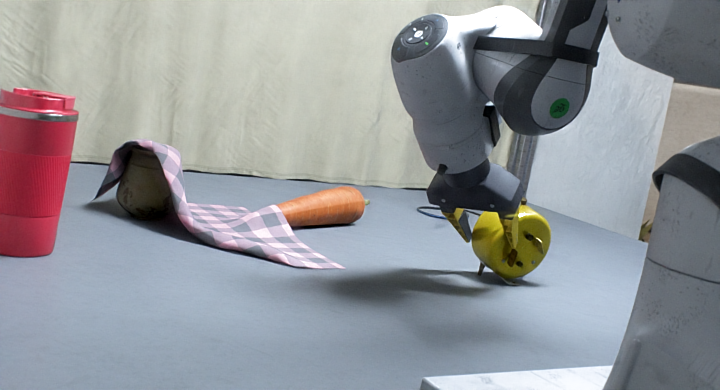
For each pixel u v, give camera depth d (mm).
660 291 657
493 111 1025
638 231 2408
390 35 1829
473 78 997
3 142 906
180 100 1634
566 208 2254
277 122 1740
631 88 2280
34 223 929
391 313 964
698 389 617
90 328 762
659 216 672
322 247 1224
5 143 906
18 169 909
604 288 1275
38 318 764
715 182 623
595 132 2249
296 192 1637
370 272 1130
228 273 1010
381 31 1822
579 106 933
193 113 1661
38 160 913
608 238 1733
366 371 774
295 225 1304
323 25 1761
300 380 727
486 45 964
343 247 1247
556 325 1032
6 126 903
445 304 1039
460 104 984
